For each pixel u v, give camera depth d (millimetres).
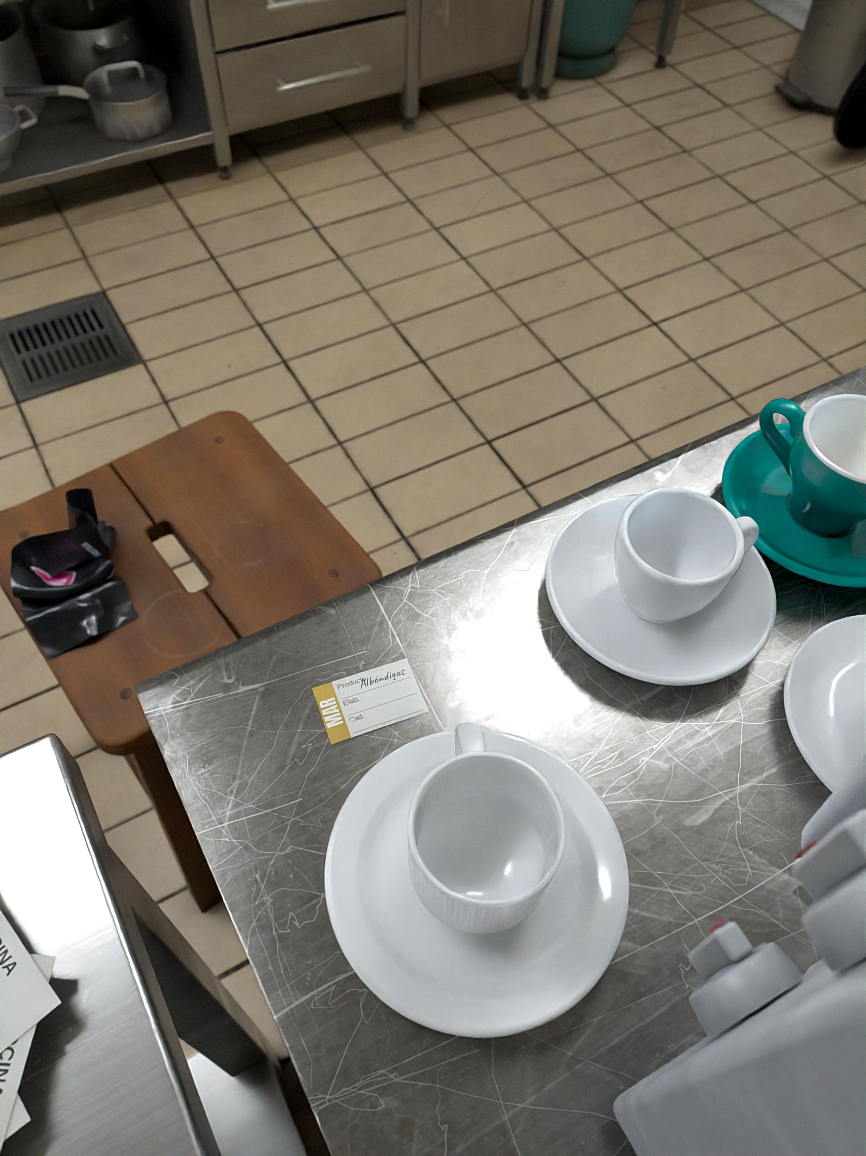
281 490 970
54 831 397
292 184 2180
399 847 389
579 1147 335
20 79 2006
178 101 2154
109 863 409
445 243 2065
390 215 2120
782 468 526
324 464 1661
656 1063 352
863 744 422
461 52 2247
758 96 2507
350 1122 337
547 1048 354
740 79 2559
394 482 1641
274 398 1756
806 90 2449
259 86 2053
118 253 2001
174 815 986
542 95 2446
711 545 456
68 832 397
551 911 375
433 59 2222
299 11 1975
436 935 368
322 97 2149
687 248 2085
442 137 2327
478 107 2420
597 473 1671
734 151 2336
